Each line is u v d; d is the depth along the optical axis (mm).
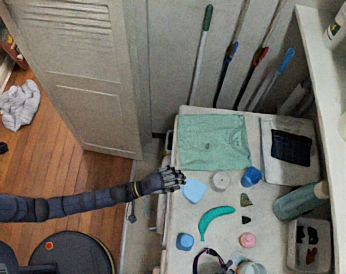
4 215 721
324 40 830
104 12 813
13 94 2162
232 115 1214
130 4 910
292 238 960
